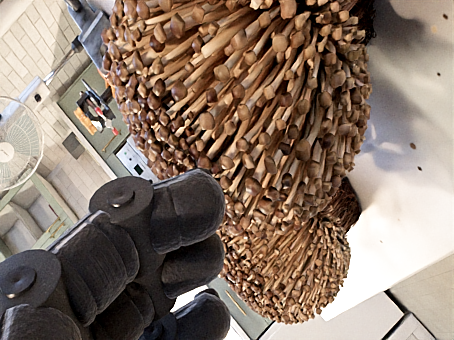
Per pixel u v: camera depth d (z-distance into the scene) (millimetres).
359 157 305
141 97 182
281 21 164
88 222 84
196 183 89
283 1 151
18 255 80
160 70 165
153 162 213
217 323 118
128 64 191
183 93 161
